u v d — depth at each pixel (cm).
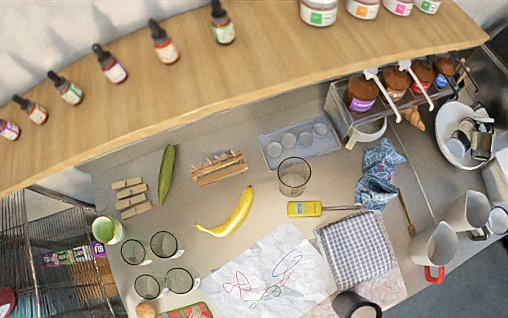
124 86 36.8
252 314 63.2
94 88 37.5
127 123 34.6
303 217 71.3
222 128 81.6
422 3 36.2
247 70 35.6
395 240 66.4
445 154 66.5
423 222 66.9
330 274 63.3
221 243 70.8
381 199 65.1
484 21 63.9
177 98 35.1
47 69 39.2
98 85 37.5
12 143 36.3
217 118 75.3
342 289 58.2
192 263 69.5
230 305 64.5
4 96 38.7
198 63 36.7
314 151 76.7
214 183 76.5
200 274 68.3
